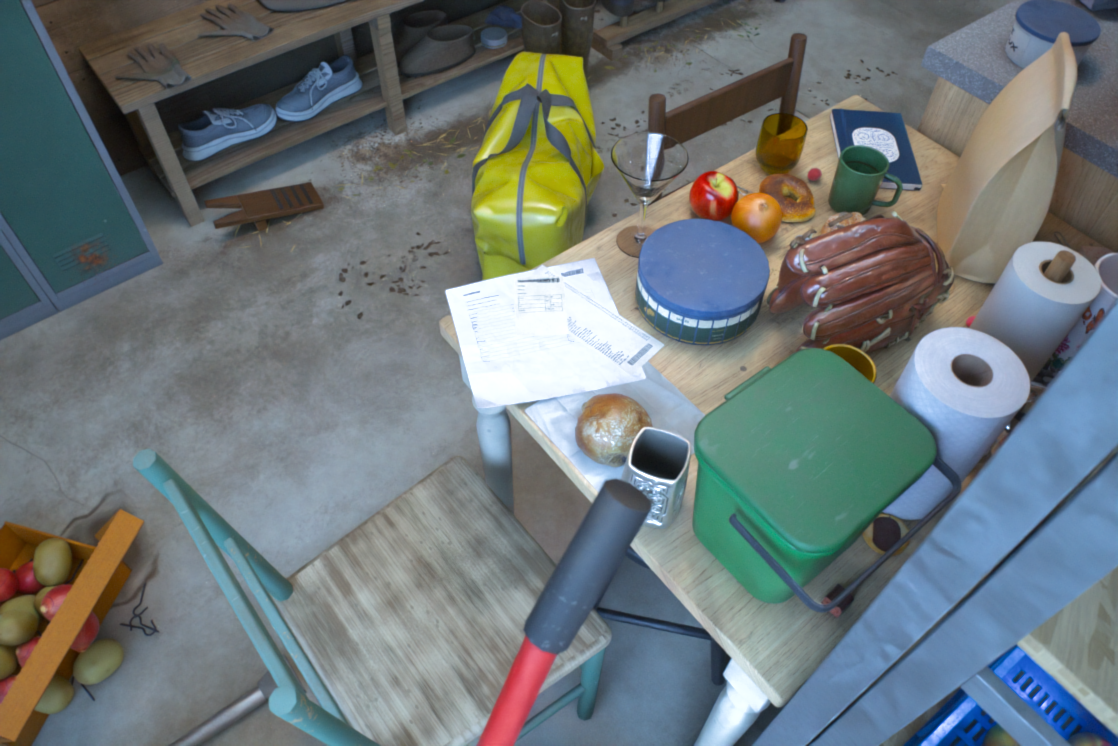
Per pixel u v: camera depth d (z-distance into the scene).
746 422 0.866
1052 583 0.475
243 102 2.681
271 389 2.066
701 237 1.219
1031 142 1.099
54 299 2.177
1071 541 0.448
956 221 1.244
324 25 2.286
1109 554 0.430
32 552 1.785
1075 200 1.337
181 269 2.324
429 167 2.601
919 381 0.869
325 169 2.595
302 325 2.196
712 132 2.719
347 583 1.269
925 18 3.191
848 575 0.974
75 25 2.206
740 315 1.153
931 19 3.187
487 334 1.198
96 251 2.166
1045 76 1.151
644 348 1.185
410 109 2.791
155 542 1.806
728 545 0.931
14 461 1.931
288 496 1.880
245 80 2.635
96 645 1.600
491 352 1.178
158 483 0.916
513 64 2.392
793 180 1.373
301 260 2.346
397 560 1.294
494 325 1.209
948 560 0.535
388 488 1.894
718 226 1.233
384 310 2.229
